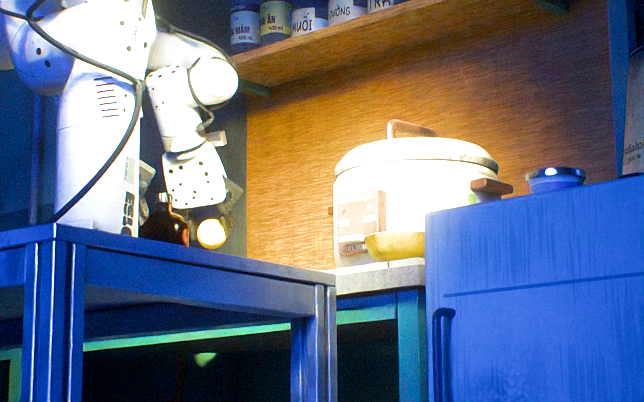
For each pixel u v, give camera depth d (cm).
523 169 203.8
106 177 141.8
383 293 156.8
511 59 208.4
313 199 234.0
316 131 236.0
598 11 198.6
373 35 216.0
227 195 249.6
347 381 224.8
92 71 143.5
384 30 213.6
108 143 142.6
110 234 121.9
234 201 221.4
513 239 136.0
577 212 131.2
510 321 134.9
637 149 151.7
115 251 123.3
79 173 141.7
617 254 127.5
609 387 126.0
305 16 227.0
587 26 199.6
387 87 225.7
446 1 200.5
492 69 210.7
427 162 173.9
